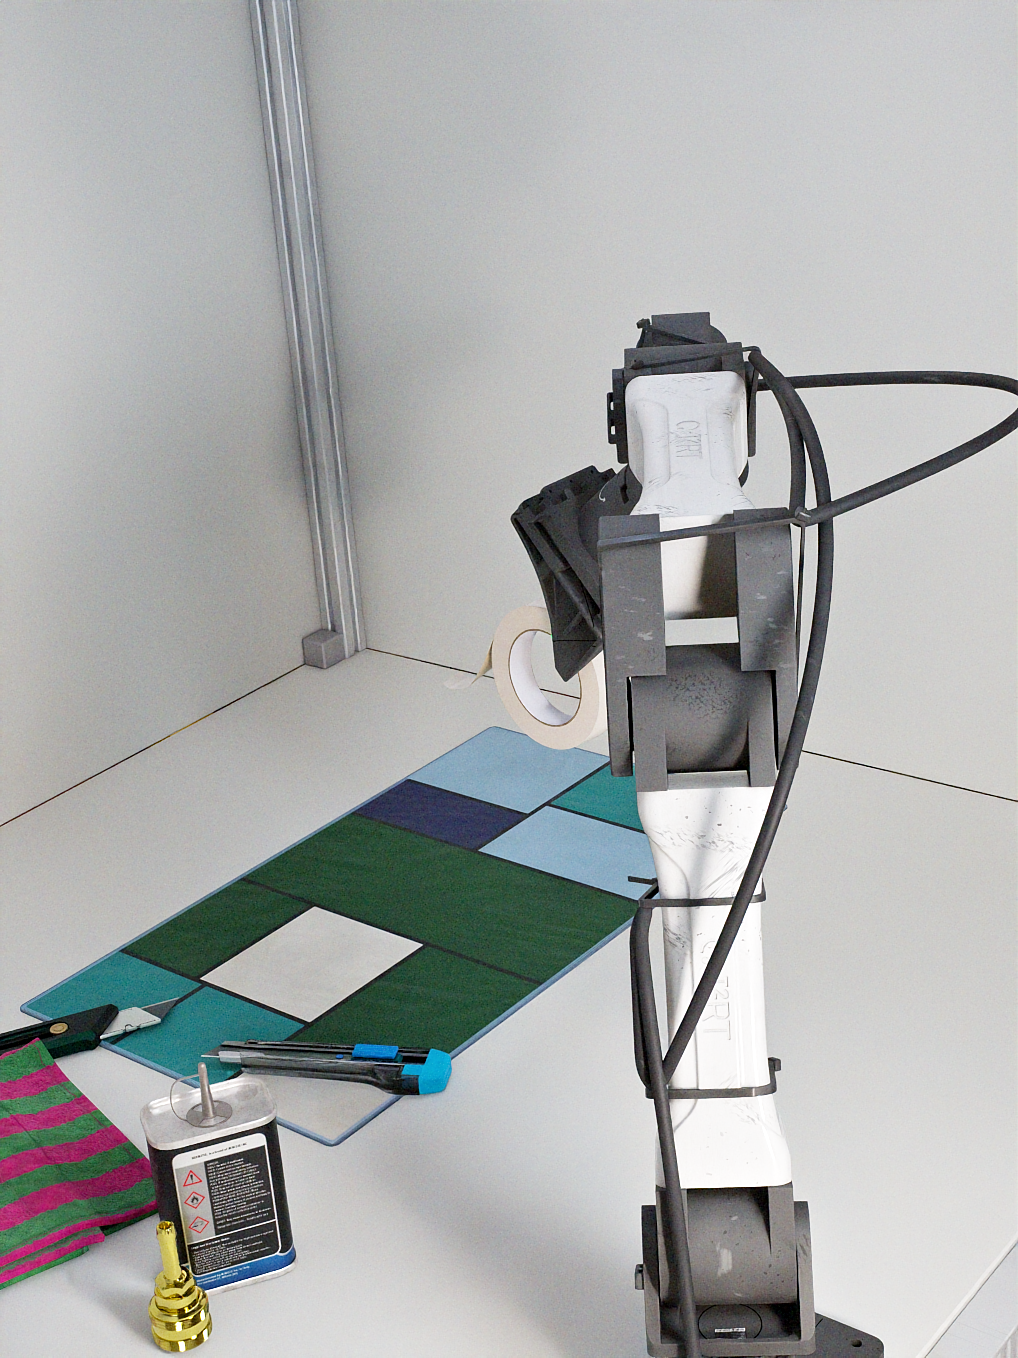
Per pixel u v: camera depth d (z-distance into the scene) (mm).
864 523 1718
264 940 1611
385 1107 1404
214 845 1760
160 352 1865
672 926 1044
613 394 1226
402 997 1524
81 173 1759
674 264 1738
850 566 1741
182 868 1728
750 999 1044
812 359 1692
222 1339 1213
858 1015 1463
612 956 1557
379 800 1808
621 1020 1479
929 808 1726
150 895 1691
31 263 1736
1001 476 1630
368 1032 1486
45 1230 1290
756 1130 1047
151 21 1787
